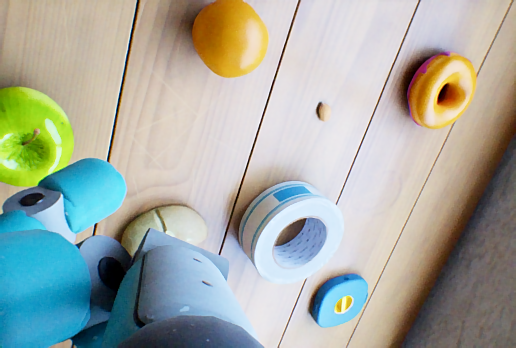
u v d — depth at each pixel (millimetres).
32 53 384
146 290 69
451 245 824
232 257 597
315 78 523
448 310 857
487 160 750
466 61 570
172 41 431
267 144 537
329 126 566
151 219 495
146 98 446
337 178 615
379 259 745
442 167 706
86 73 410
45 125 353
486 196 808
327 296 697
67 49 394
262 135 527
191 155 498
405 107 609
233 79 478
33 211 154
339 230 592
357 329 815
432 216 755
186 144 489
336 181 617
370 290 776
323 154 583
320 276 697
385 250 741
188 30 433
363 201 660
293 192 554
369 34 528
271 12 462
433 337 880
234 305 70
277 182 571
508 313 761
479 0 579
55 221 159
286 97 518
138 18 408
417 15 546
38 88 399
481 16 593
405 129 629
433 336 881
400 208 707
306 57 505
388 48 550
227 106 490
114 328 63
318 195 561
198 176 515
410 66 579
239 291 633
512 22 624
